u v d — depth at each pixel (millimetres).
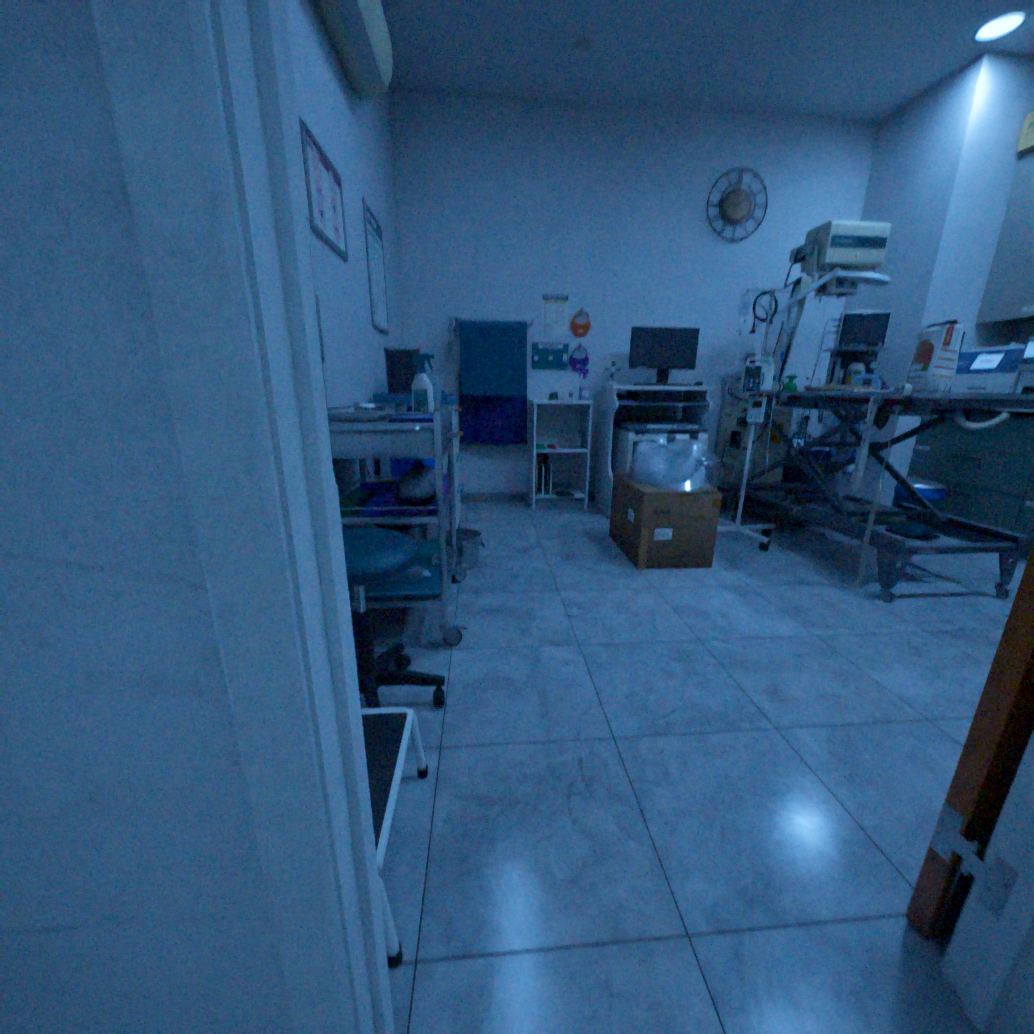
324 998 490
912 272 3233
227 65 274
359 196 2364
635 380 3867
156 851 431
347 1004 500
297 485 368
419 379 1843
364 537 1322
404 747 1002
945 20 2521
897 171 3339
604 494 3723
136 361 315
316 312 417
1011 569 2209
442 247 3462
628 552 2715
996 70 2781
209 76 268
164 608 366
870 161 3555
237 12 286
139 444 330
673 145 3408
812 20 2532
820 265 3078
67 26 263
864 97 3190
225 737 403
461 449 3901
